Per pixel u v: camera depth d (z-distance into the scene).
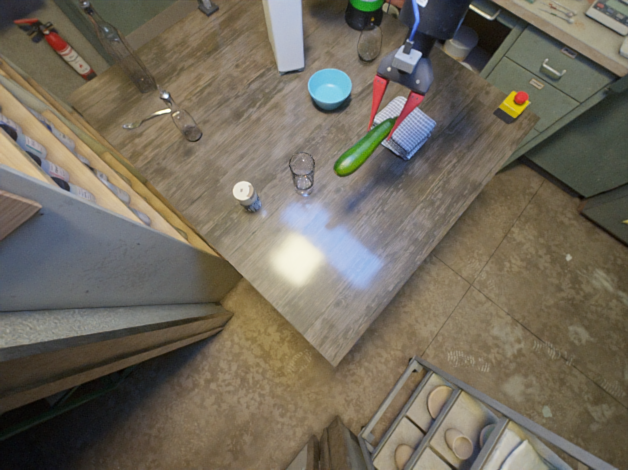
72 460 1.359
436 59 0.939
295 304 0.707
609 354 1.560
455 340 1.559
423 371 1.510
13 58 1.442
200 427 1.411
